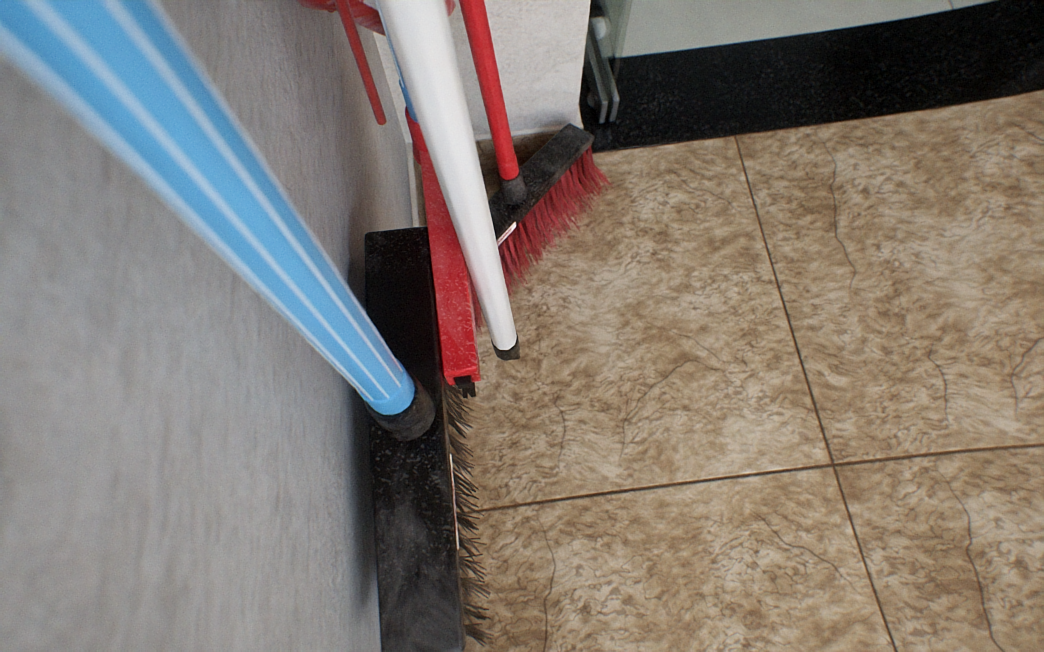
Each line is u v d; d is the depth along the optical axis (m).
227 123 0.139
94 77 0.111
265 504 0.267
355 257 0.499
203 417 0.222
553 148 0.911
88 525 0.161
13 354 0.145
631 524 0.856
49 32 0.103
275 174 0.332
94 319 0.171
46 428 0.151
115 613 0.169
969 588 0.835
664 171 1.048
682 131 1.073
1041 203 1.022
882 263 0.989
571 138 0.920
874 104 1.089
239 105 0.295
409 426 0.374
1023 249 0.996
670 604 0.823
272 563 0.268
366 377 0.286
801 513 0.862
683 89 1.102
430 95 0.267
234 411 0.247
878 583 0.834
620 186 1.038
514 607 0.822
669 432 0.898
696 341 0.945
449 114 0.280
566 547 0.846
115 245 0.185
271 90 0.345
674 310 0.963
